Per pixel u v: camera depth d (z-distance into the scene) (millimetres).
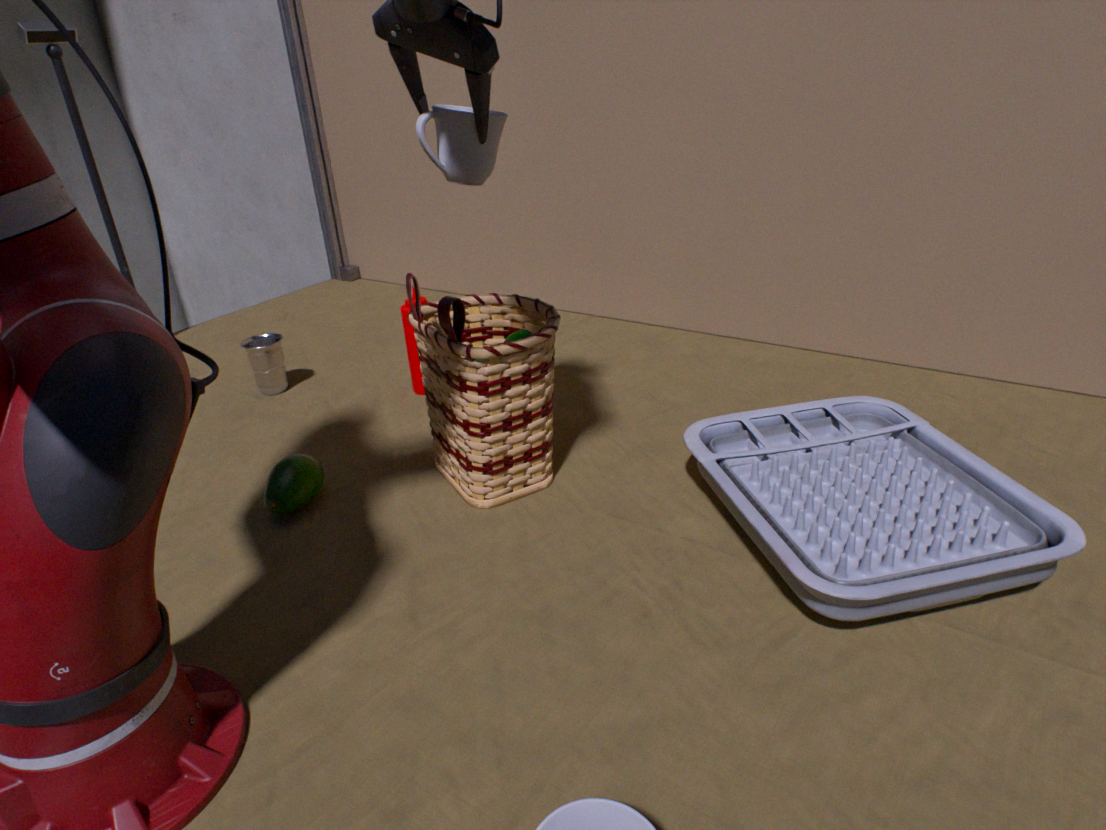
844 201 1209
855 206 1202
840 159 1187
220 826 563
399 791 581
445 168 847
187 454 1127
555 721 633
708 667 676
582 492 959
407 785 585
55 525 458
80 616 484
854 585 677
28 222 574
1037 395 1126
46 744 514
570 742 612
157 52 2285
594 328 1524
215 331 1667
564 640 719
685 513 902
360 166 1834
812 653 684
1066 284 1077
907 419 934
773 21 1163
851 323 1283
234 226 2415
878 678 652
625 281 1518
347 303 1799
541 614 755
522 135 1521
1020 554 685
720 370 1288
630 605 759
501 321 1020
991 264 1122
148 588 540
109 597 496
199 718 625
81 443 461
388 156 1765
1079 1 945
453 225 1732
